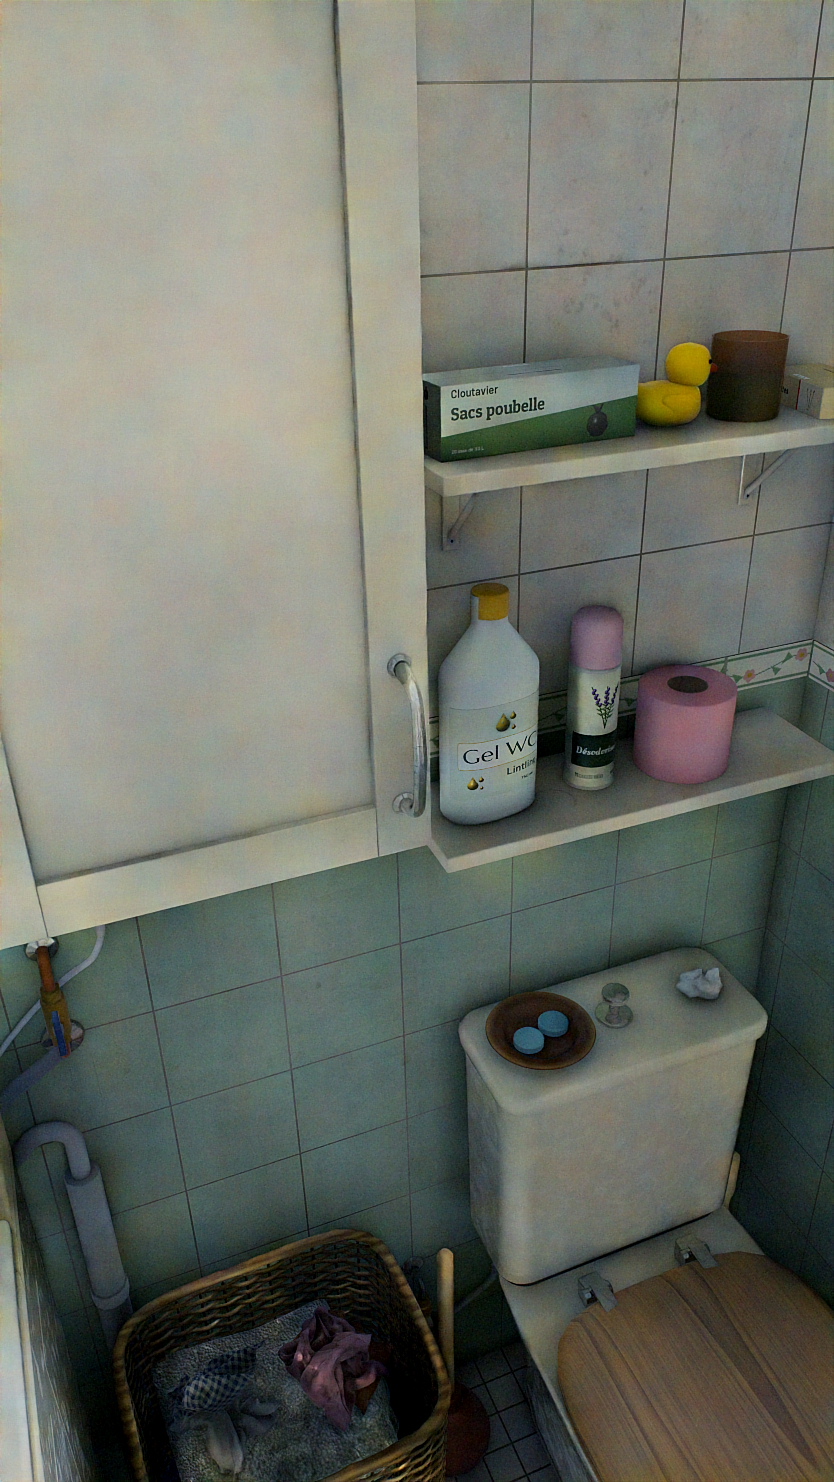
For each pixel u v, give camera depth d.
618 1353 1.348
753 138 1.054
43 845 0.835
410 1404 1.473
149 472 0.742
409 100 0.692
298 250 0.715
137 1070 1.277
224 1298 1.420
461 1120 1.530
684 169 1.042
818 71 1.048
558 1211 1.413
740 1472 1.225
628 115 0.999
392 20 0.669
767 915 1.581
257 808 0.892
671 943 1.530
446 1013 1.426
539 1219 1.405
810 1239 1.642
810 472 1.257
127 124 0.648
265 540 0.794
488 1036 1.351
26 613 0.753
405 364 0.766
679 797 1.206
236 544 0.787
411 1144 1.514
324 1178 1.478
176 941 1.217
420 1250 1.626
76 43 0.622
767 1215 1.742
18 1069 1.214
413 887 1.310
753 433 1.031
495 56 0.935
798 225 1.112
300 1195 1.476
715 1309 1.394
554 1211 1.410
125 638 0.787
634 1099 1.363
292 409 0.759
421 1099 1.481
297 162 0.691
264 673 0.841
